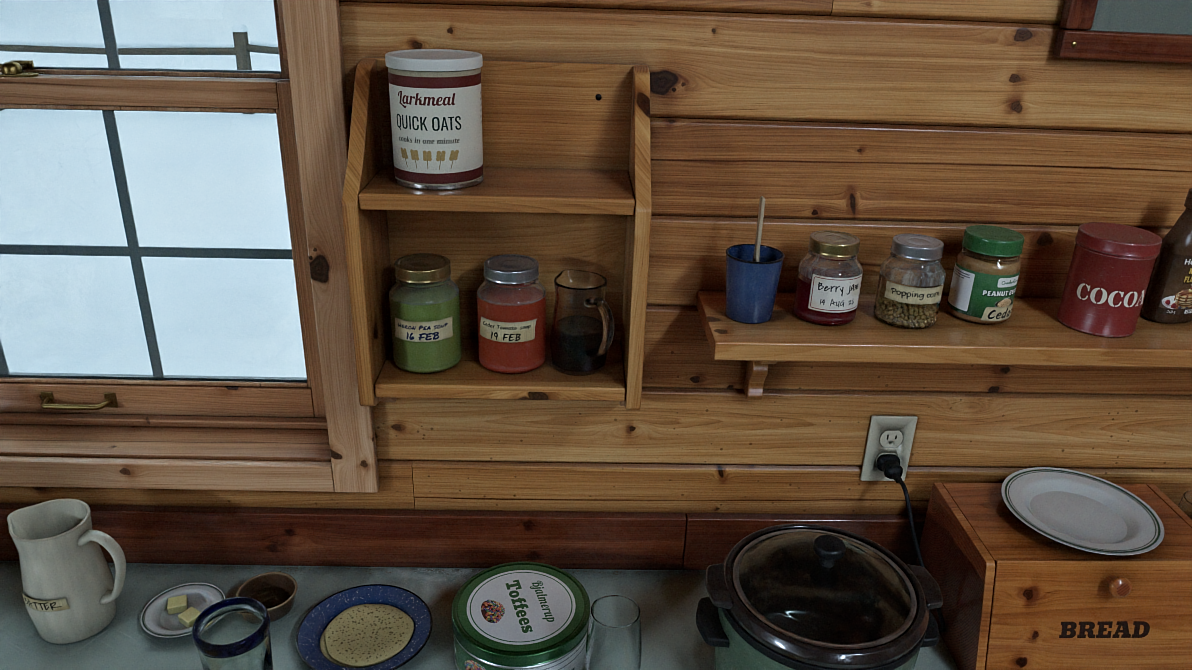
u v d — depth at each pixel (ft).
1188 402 4.264
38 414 4.483
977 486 4.240
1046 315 3.802
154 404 4.506
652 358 4.098
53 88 3.851
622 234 3.786
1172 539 3.882
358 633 3.991
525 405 4.186
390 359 3.732
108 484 4.241
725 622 3.503
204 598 4.189
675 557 4.494
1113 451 4.370
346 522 4.361
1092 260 3.535
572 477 4.358
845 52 3.553
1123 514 3.999
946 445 4.332
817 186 3.780
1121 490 4.123
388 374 3.602
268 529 4.369
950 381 4.183
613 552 4.472
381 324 3.650
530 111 3.564
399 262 3.544
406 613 4.125
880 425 4.252
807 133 3.685
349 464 4.220
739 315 3.607
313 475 4.245
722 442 4.294
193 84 3.860
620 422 4.235
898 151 3.725
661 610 4.254
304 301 4.292
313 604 4.216
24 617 4.061
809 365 4.131
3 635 3.950
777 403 4.212
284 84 3.870
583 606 3.894
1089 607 3.749
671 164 3.727
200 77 3.944
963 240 3.670
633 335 3.439
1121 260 3.465
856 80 3.600
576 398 3.562
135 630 4.013
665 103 3.622
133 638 3.966
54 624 3.840
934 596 3.483
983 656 3.764
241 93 3.881
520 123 3.582
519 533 4.411
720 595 3.456
